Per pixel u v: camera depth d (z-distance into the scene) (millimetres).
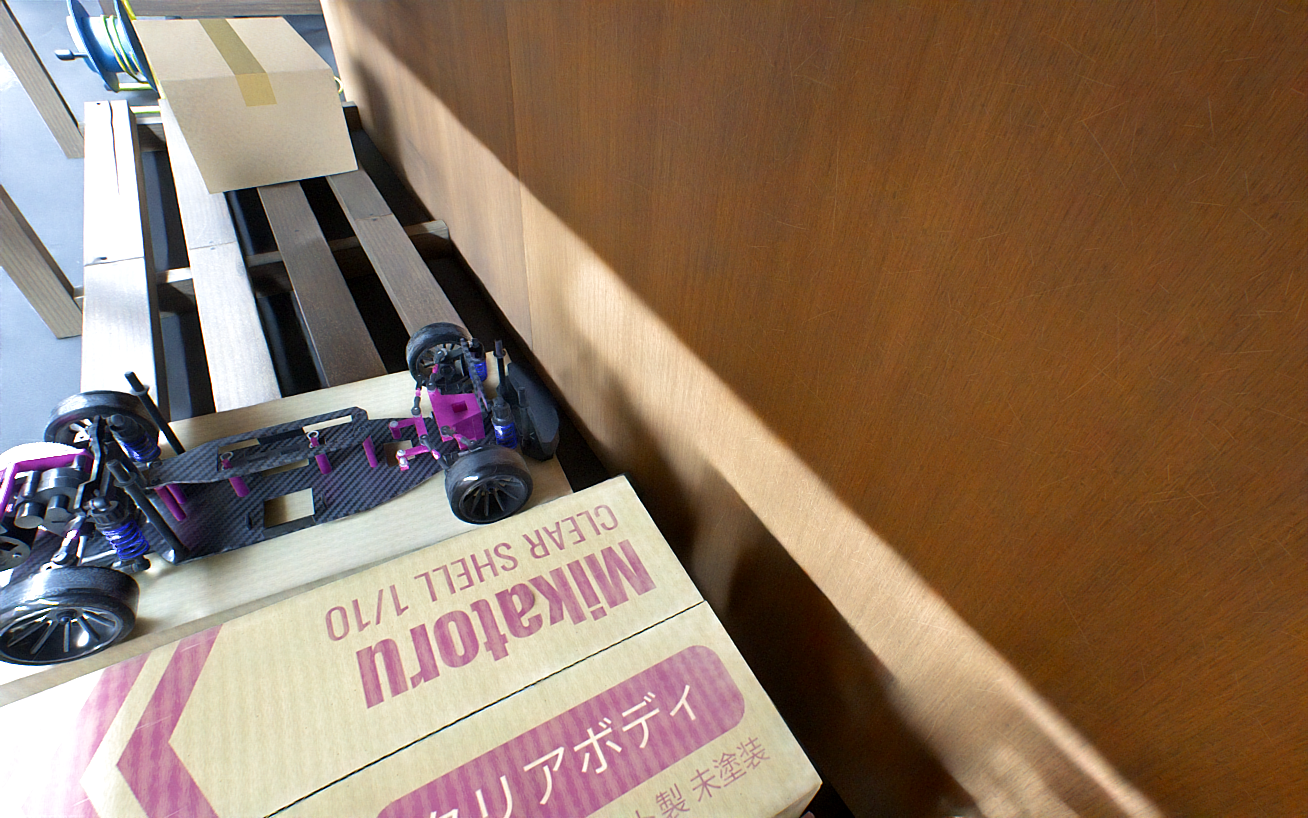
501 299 1057
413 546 481
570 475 861
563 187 699
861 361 395
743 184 438
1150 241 245
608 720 346
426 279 1008
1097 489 292
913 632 433
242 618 373
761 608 611
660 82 484
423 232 1194
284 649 361
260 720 333
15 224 883
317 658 359
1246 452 241
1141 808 327
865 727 521
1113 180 249
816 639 543
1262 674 261
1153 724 307
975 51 278
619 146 567
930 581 403
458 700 347
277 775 315
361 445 538
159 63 1091
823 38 343
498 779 321
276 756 321
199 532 465
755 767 334
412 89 1128
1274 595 248
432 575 403
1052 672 346
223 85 1083
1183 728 295
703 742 341
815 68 354
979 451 341
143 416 498
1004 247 294
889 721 489
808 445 468
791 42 363
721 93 428
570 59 594
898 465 396
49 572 379
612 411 784
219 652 358
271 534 466
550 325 883
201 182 1191
